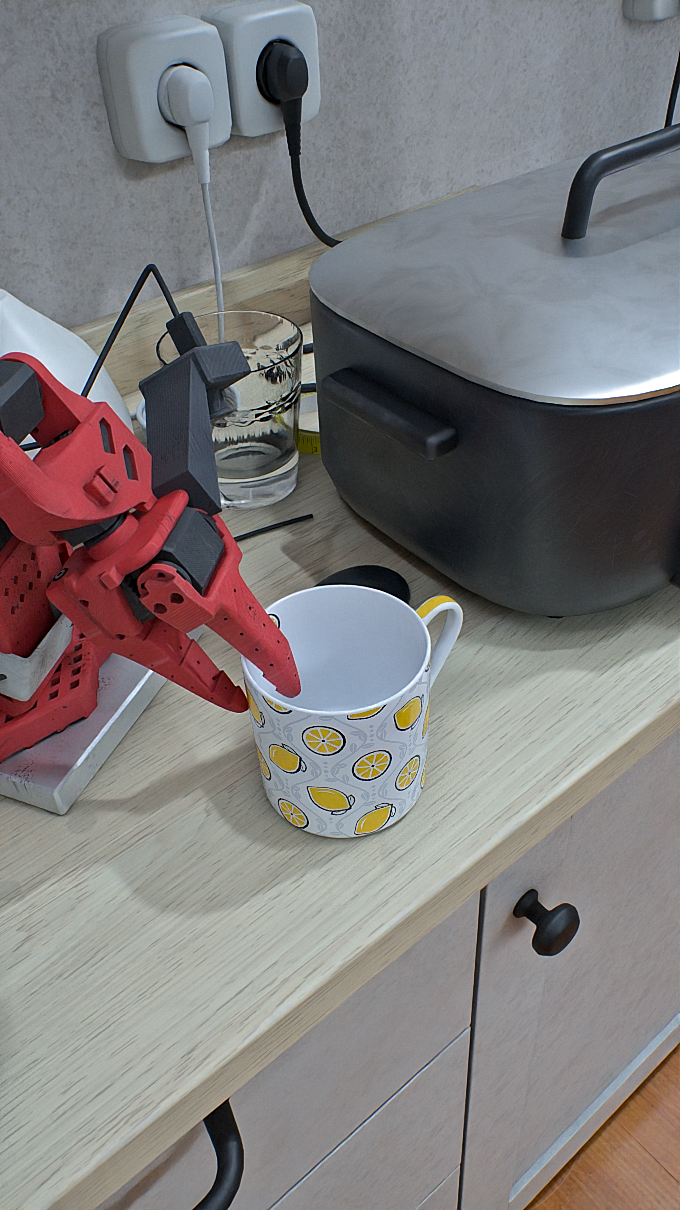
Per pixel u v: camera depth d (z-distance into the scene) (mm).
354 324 510
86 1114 359
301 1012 393
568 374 436
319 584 550
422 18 801
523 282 489
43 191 672
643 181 581
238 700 439
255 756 483
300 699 482
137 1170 368
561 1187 1104
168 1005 388
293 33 694
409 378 488
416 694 403
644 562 499
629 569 498
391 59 801
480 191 619
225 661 536
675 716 508
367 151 829
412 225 570
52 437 391
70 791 461
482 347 458
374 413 494
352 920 412
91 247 713
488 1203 898
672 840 750
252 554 608
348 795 420
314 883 427
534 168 967
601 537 479
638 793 647
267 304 817
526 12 868
